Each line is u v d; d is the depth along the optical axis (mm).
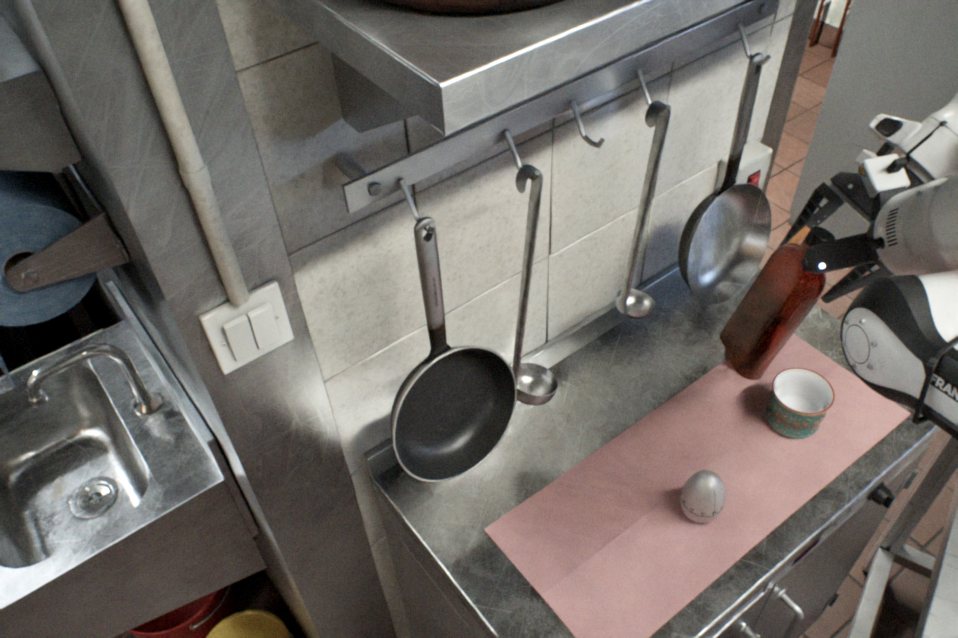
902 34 2207
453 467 1005
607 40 525
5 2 697
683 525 1059
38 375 1111
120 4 573
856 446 1132
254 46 668
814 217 1017
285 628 1715
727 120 1187
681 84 1065
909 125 940
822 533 1068
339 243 854
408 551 1181
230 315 805
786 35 1153
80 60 590
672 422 1175
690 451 1138
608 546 1043
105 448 1377
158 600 1231
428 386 968
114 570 1132
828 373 1225
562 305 1201
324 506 1117
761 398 1197
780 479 1101
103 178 719
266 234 786
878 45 2277
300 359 917
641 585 1004
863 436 1143
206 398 934
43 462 1362
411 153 765
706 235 1173
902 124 949
